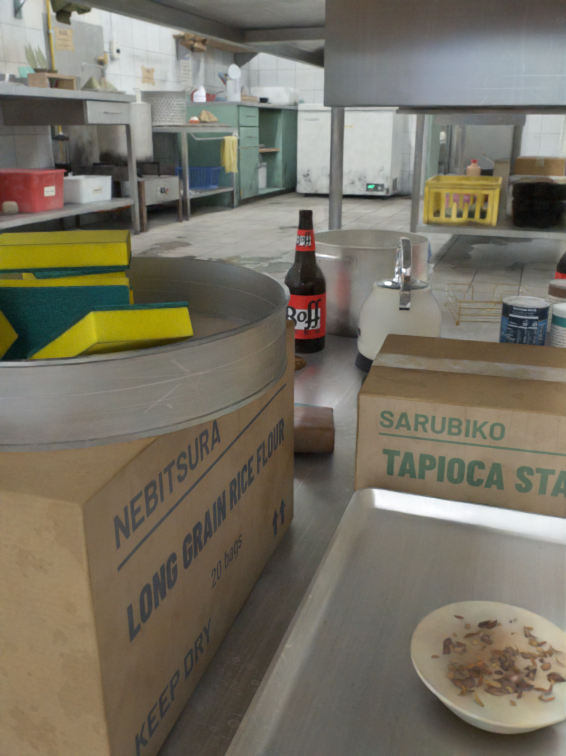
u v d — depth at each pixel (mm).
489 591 570
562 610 547
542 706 413
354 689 470
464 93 745
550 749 422
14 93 3128
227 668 577
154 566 461
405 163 6827
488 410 681
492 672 442
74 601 388
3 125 3934
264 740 428
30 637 409
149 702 475
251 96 6136
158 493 456
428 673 439
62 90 3437
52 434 424
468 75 739
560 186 3159
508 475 697
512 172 9958
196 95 5657
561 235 3027
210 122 5406
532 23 703
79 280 529
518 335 1319
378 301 1239
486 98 740
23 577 394
